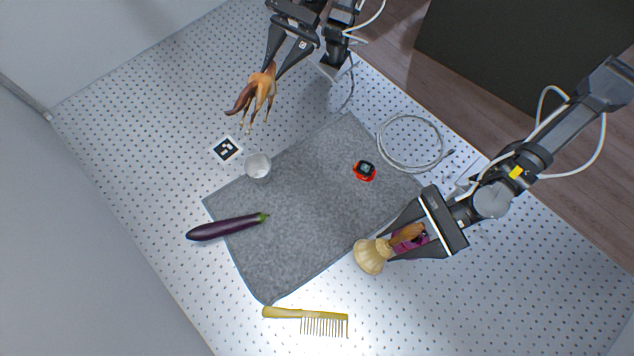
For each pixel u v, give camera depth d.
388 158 0.994
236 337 0.808
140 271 0.773
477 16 1.701
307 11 0.679
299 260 0.877
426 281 0.860
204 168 0.985
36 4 0.846
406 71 2.059
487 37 1.749
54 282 0.446
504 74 1.842
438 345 0.802
